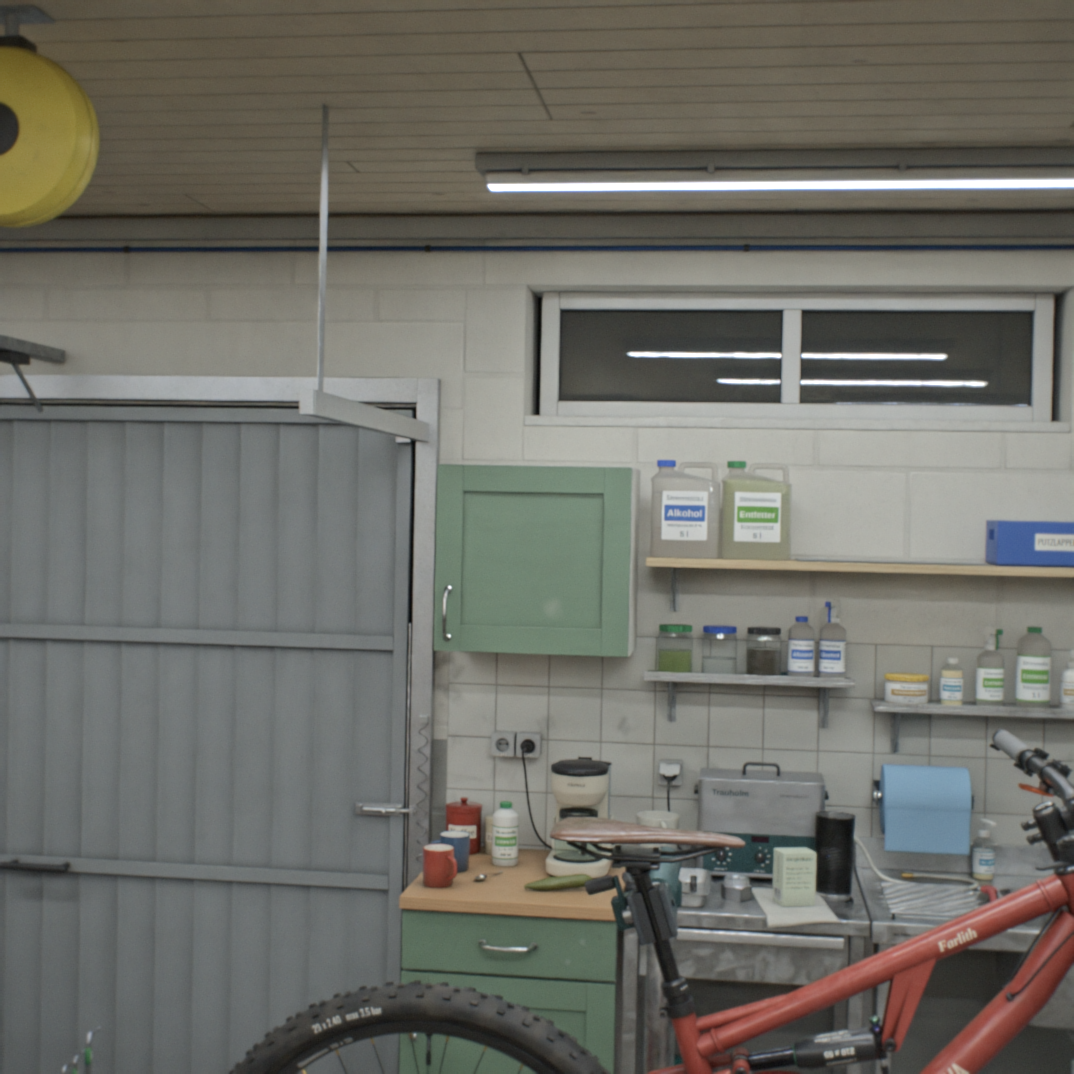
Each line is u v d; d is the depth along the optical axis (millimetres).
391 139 3502
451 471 4064
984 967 4187
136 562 4485
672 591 4283
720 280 4269
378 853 4393
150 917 4488
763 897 3832
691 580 4288
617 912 2240
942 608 4195
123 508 4483
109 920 4506
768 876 3999
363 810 4358
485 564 4061
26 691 4535
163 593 4468
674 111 3207
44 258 4541
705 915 3683
